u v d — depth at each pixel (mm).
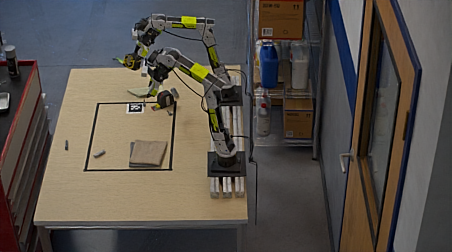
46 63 6275
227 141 3764
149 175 3859
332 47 4561
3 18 6892
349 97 3903
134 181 3824
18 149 3825
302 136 5197
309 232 4738
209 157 3891
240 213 3640
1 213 3623
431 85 2243
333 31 4503
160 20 3984
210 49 4094
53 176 3856
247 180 5124
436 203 2323
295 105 5107
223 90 4237
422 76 2354
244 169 3816
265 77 4961
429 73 2265
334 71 4483
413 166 2485
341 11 4150
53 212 3650
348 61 3923
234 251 4621
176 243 4677
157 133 4124
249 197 4994
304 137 5201
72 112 4280
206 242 4682
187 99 4364
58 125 4188
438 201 2318
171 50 3611
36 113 4141
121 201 3711
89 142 4069
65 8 7005
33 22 6816
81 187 3791
